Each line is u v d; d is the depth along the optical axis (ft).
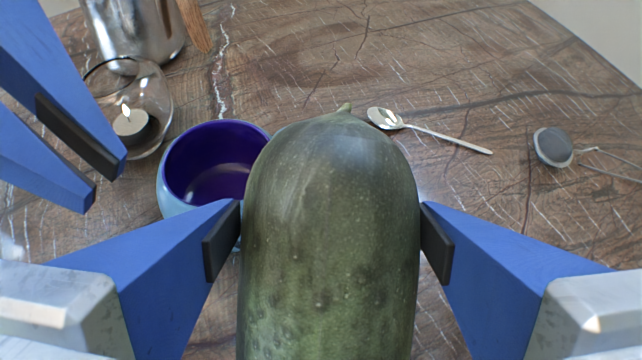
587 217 1.054
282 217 0.282
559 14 1.869
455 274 0.261
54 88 0.266
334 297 0.270
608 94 1.487
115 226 0.977
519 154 1.204
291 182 0.281
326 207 0.271
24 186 0.260
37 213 0.984
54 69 0.270
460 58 1.535
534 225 1.032
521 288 0.164
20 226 0.951
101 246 0.206
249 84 1.360
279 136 0.324
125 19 1.143
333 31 1.609
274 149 0.311
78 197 0.258
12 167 0.235
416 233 0.309
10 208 0.986
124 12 1.121
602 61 1.676
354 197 0.270
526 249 0.211
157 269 0.190
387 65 1.466
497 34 1.704
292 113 1.271
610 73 1.610
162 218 1.002
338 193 0.271
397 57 1.505
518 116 1.325
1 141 0.224
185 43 1.530
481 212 1.055
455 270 0.261
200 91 1.331
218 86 1.350
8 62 0.255
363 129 0.305
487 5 1.911
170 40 1.336
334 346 0.267
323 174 0.275
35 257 0.895
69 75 0.279
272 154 0.309
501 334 0.180
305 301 0.271
